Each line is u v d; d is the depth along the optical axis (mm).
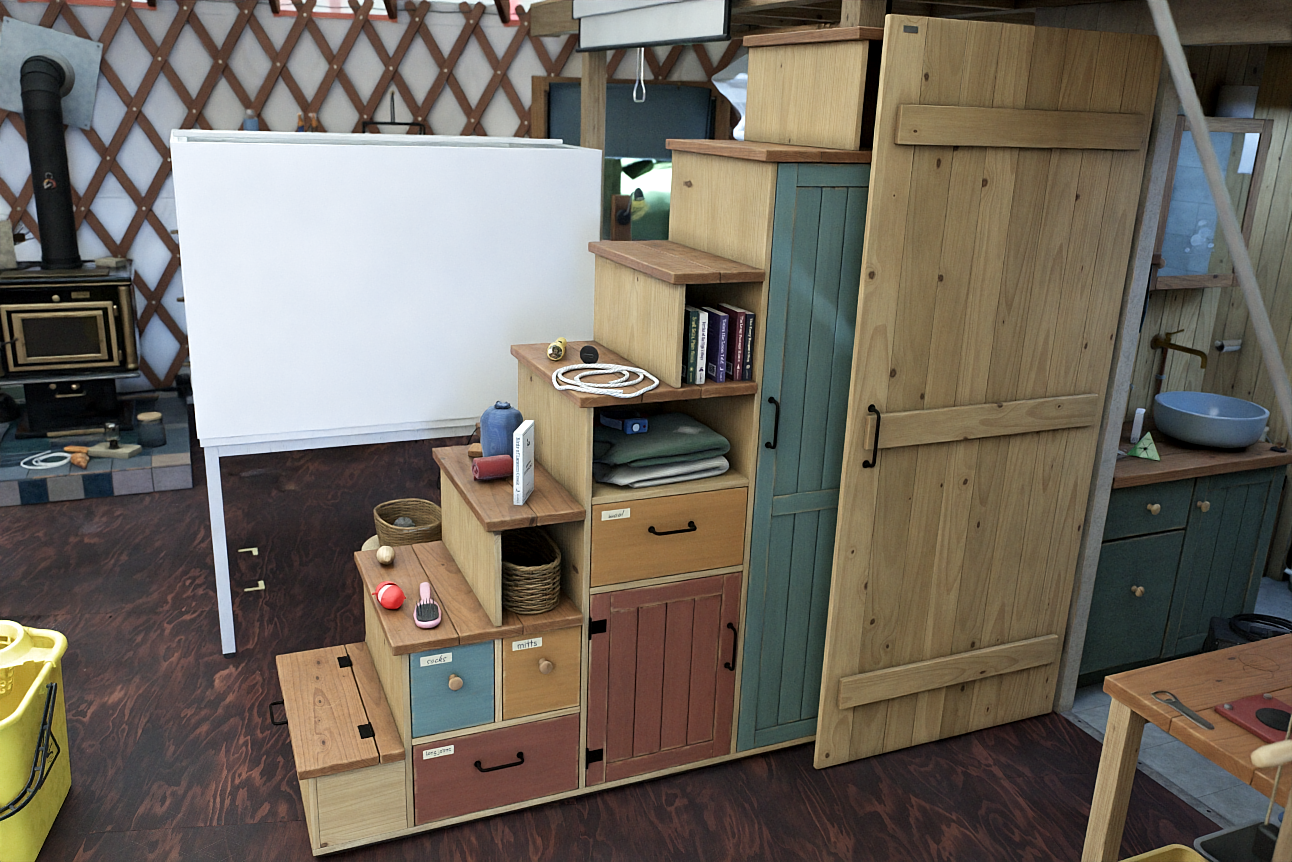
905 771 3009
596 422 3008
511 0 5820
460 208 3327
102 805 2744
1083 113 2669
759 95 2959
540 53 5879
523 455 2535
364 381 3366
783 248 2575
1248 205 3470
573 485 2626
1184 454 3373
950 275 2672
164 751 2975
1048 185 2714
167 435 5268
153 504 4725
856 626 2886
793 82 2793
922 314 2673
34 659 2596
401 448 5595
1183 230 3394
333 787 2511
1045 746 3154
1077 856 2689
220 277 3114
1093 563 3194
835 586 2816
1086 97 2681
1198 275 3472
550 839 2679
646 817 2775
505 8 5712
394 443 5671
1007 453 2926
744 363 2648
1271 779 1677
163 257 5979
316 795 2500
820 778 2964
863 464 2732
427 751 2584
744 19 4194
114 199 5808
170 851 2588
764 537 2803
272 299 3188
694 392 2578
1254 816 2869
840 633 2870
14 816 2436
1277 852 1508
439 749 2595
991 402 2848
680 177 2951
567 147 3626
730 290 2737
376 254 3268
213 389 3196
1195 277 3469
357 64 5916
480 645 2558
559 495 2636
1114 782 1976
